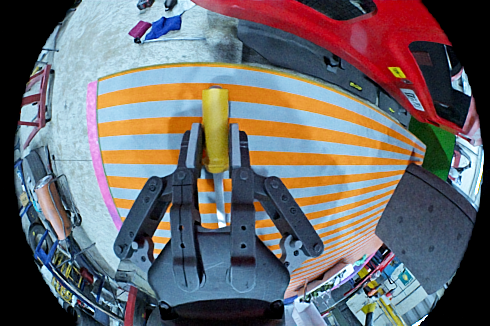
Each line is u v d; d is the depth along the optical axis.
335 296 1.131
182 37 0.576
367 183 0.222
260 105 0.134
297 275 0.300
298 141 0.156
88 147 0.635
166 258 0.058
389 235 0.270
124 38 0.458
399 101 0.543
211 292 0.054
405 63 0.209
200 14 0.542
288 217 0.079
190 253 0.058
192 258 0.057
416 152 0.281
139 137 0.118
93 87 0.081
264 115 0.138
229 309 0.050
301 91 0.136
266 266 0.065
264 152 0.152
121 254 0.051
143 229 0.066
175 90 0.112
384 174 0.234
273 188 0.086
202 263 0.061
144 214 0.066
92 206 0.781
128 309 0.780
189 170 0.083
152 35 0.504
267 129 0.144
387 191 0.271
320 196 0.196
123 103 0.101
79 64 0.360
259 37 0.426
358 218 0.264
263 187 0.089
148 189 0.073
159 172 0.135
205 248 0.065
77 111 0.506
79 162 0.633
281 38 0.439
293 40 0.449
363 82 0.576
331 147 0.169
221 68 0.114
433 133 0.683
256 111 0.135
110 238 0.936
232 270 0.055
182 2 0.453
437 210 0.121
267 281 0.061
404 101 0.495
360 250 0.389
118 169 0.122
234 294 0.055
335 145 0.170
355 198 0.227
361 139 0.178
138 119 0.112
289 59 0.480
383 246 1.304
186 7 0.490
